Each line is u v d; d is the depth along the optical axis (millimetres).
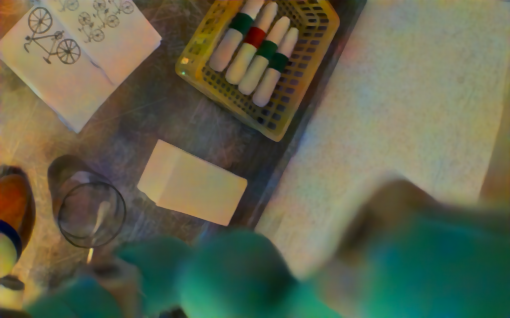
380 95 622
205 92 578
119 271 91
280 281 67
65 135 452
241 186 623
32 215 392
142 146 548
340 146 633
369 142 599
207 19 549
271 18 619
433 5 620
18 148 404
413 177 525
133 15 456
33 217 396
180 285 68
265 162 671
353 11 692
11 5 341
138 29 470
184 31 542
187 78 557
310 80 661
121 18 447
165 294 99
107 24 437
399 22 658
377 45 671
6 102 376
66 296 73
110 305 80
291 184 666
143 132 543
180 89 569
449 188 481
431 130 535
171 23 521
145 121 540
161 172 527
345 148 625
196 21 551
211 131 640
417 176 521
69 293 74
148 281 95
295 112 676
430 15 617
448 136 512
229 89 642
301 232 610
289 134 663
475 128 487
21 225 376
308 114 669
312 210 615
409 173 531
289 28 704
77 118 447
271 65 671
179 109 579
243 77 634
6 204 354
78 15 403
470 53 535
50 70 402
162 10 503
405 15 655
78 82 436
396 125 579
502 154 226
